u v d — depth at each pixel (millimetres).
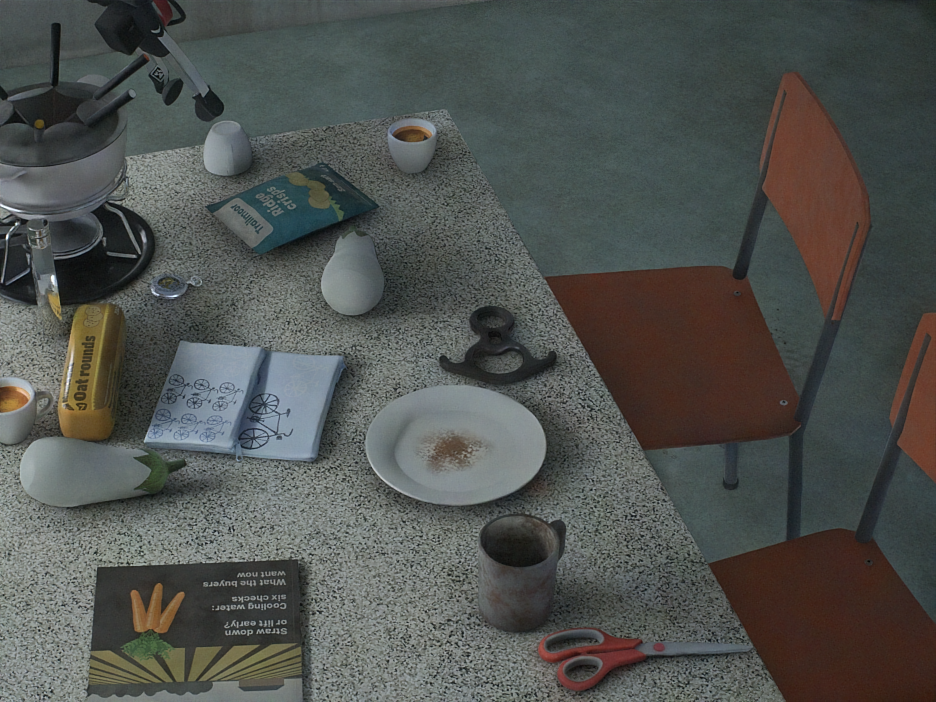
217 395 2101
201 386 2111
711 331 2709
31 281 2289
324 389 2114
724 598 1878
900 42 4367
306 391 2111
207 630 1824
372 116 4036
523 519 1838
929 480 3125
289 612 1847
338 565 1908
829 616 2255
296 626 1832
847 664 2192
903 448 2245
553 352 2176
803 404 2519
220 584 1876
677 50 4300
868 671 2183
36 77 4162
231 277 2304
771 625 2243
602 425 2092
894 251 3667
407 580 1893
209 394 2102
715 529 3025
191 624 1830
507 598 1804
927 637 2225
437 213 2423
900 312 3505
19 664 1786
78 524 1947
